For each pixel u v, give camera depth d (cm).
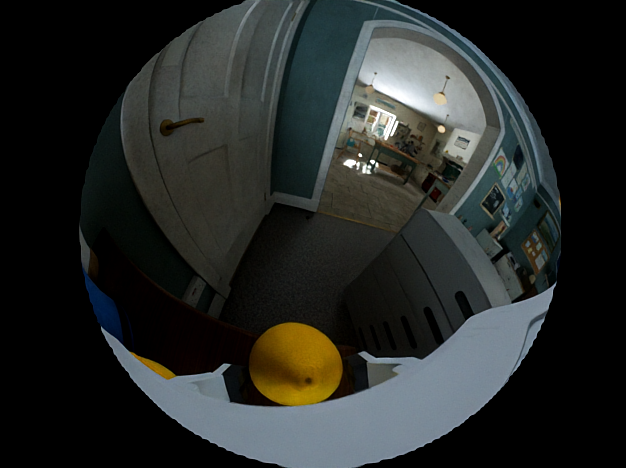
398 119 410.4
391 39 58.4
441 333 27.7
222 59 17.1
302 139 108.7
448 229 35.0
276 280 96.3
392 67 143.6
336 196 204.5
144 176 15.2
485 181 95.2
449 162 348.0
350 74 62.7
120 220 10.4
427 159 474.9
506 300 16.9
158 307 6.3
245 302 78.1
